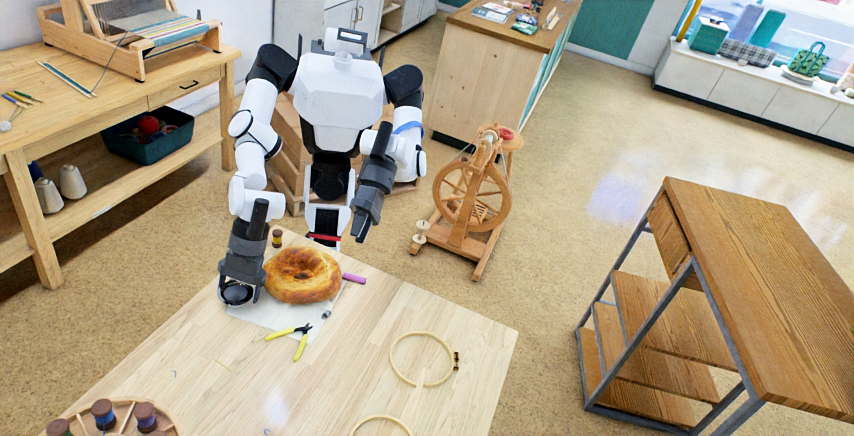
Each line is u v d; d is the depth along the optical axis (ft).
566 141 14.571
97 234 8.333
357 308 4.459
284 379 3.778
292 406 3.621
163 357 3.731
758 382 4.165
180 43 7.995
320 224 5.878
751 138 17.586
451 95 12.190
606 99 17.925
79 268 7.716
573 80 18.858
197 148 9.445
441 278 9.070
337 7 13.134
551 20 12.342
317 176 5.758
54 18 7.920
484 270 9.463
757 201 6.681
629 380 6.992
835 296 5.286
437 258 9.478
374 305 4.524
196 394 3.555
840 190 15.501
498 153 12.495
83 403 3.356
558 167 13.231
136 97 7.245
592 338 8.318
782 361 4.359
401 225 10.057
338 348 4.088
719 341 6.861
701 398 6.951
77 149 8.738
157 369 3.647
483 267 9.218
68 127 6.416
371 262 9.052
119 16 7.656
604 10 20.482
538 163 13.196
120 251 8.139
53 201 7.301
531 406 7.311
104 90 7.049
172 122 9.610
